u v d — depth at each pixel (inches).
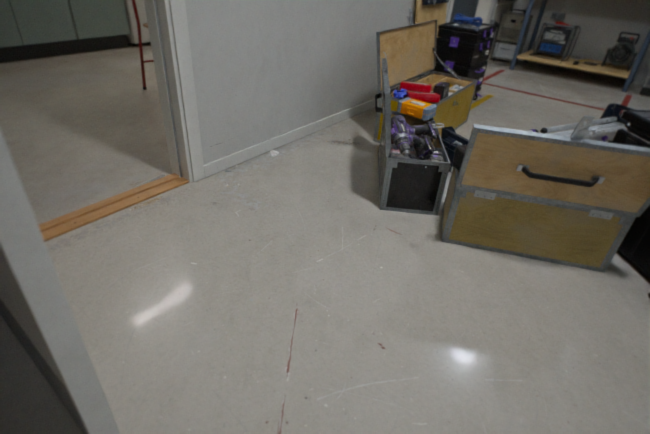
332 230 65.44
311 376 42.93
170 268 55.68
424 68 107.77
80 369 30.10
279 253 59.76
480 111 121.12
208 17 65.81
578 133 48.90
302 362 44.31
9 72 126.20
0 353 43.06
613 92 148.81
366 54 105.73
